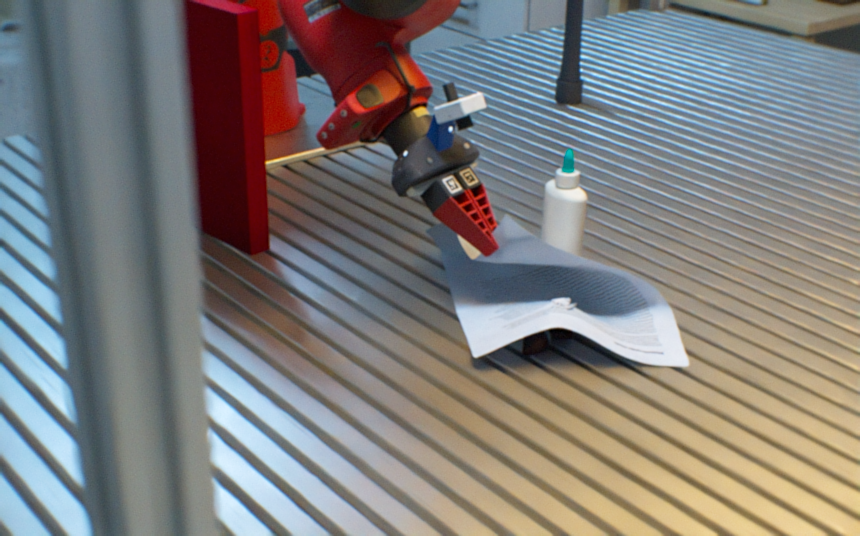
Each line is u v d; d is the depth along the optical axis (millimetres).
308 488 903
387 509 880
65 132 280
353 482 910
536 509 883
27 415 990
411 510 899
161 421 329
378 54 1127
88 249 289
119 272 296
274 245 1307
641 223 1377
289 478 914
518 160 1565
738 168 1547
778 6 2595
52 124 290
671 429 983
